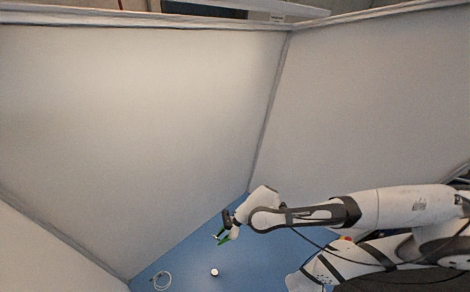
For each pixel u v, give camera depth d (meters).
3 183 0.365
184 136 0.646
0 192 0.357
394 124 0.662
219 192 1.138
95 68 0.364
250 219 0.497
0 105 0.304
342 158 0.850
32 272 0.286
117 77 0.399
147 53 0.414
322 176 0.969
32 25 0.280
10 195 0.379
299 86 0.809
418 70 0.558
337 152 0.850
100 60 0.362
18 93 0.310
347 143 0.801
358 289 1.485
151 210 0.755
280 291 0.864
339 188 0.940
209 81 0.585
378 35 0.575
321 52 0.693
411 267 0.416
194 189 0.903
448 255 0.296
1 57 0.277
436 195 0.288
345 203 0.362
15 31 0.273
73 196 0.483
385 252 0.444
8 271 0.241
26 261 0.293
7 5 0.247
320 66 0.718
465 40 0.478
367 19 0.572
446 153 0.612
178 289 0.908
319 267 0.583
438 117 0.582
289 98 0.867
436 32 0.501
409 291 1.445
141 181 0.623
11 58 0.284
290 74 0.808
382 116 0.673
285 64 0.800
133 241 0.790
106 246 0.686
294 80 0.810
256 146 1.136
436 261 0.318
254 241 1.105
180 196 0.849
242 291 0.877
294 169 1.067
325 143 0.866
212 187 1.030
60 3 0.652
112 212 0.611
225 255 1.043
